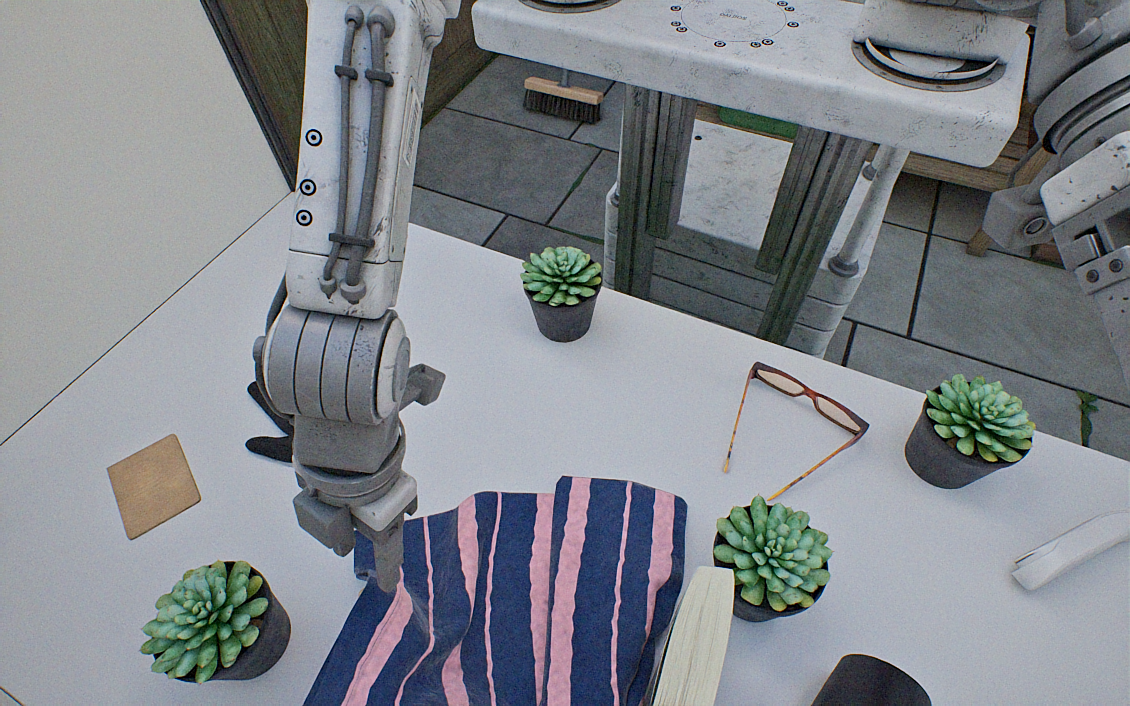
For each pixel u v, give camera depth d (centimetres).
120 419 80.0
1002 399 63.8
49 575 67.9
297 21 182.7
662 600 61.6
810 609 62.8
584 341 84.9
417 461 74.7
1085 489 69.4
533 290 78.8
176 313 90.9
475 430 77.0
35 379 79.5
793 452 73.5
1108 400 163.3
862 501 69.5
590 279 79.1
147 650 53.3
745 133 136.3
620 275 121.7
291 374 30.9
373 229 30.4
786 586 54.9
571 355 83.5
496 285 91.9
